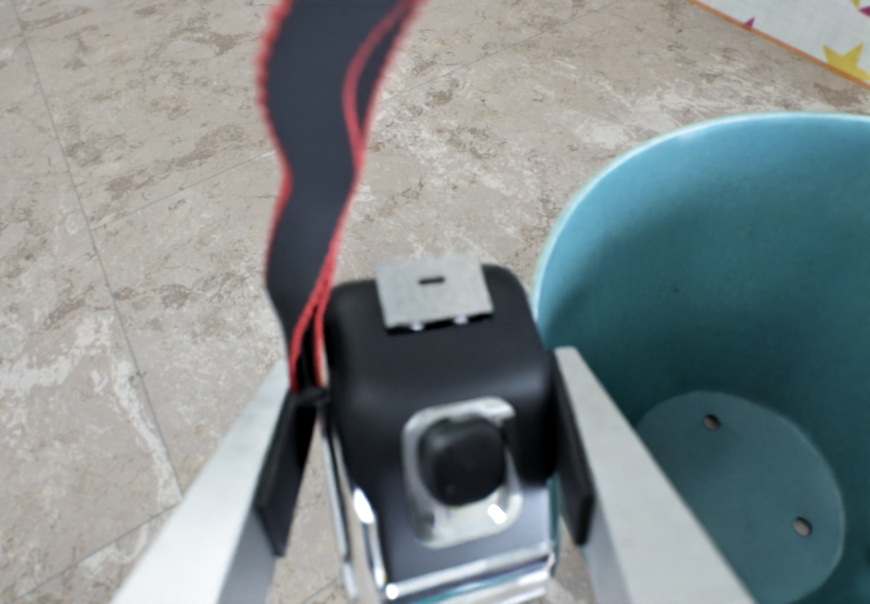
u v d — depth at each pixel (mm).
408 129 379
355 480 86
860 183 189
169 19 498
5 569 225
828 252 208
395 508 86
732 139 184
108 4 525
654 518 72
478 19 460
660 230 206
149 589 67
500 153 358
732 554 207
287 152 61
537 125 373
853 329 215
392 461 85
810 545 207
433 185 344
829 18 372
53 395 273
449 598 91
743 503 218
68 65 463
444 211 330
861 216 196
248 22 484
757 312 230
